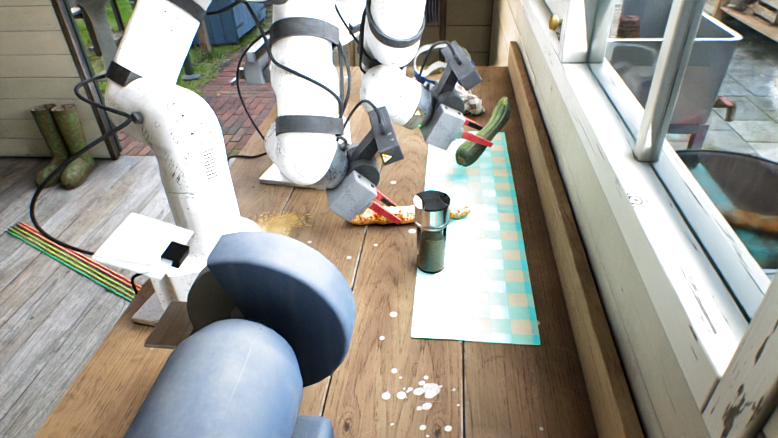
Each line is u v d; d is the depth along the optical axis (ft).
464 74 2.629
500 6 6.509
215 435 1.163
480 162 3.360
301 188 3.190
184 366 1.313
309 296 1.535
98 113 9.458
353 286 2.443
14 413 5.371
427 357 2.074
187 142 1.884
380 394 1.938
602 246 2.010
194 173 1.962
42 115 8.980
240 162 3.498
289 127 2.133
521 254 2.581
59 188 9.199
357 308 2.315
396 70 2.820
